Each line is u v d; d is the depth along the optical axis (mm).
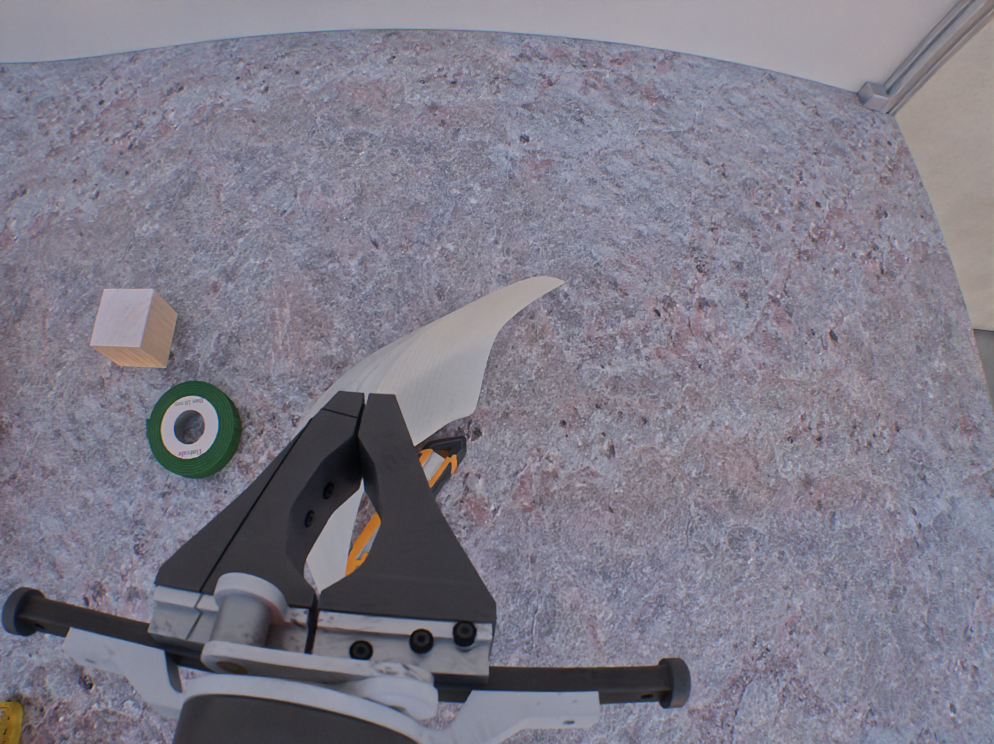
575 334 470
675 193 528
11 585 355
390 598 125
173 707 102
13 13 463
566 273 487
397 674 99
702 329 484
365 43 555
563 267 489
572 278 486
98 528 381
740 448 454
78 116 498
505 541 414
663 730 379
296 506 145
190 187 480
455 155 515
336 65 541
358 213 486
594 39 586
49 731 327
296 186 489
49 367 414
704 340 481
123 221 463
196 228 468
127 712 340
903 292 528
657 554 421
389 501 147
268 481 147
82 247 451
